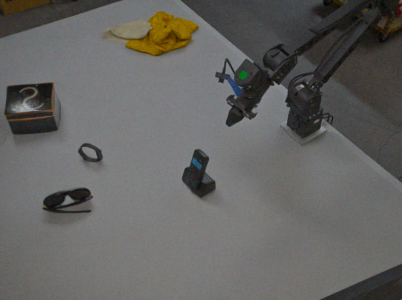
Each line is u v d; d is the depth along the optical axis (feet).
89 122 5.776
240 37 11.848
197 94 6.187
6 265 4.561
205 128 5.808
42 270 4.542
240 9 12.614
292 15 12.550
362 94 10.718
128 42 6.737
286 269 4.662
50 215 4.925
